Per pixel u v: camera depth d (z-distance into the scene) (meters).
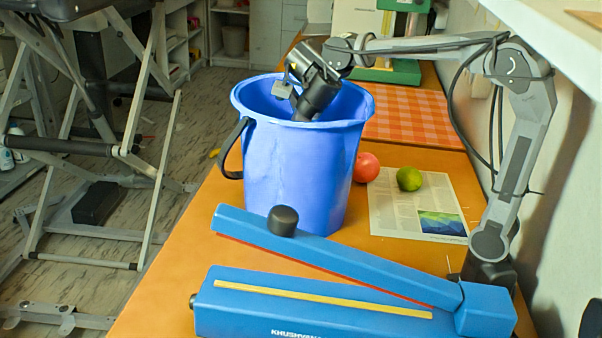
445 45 0.642
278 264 0.848
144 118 3.526
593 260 0.636
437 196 1.085
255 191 0.882
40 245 2.197
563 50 0.267
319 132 0.778
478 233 0.732
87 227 2.151
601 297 0.533
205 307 0.655
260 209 0.894
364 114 0.822
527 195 0.887
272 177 0.837
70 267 2.081
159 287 0.780
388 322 0.646
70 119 2.192
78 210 2.187
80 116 3.489
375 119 1.467
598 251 0.627
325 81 0.815
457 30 1.706
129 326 0.706
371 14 2.020
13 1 1.126
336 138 0.798
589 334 0.511
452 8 1.852
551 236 0.768
